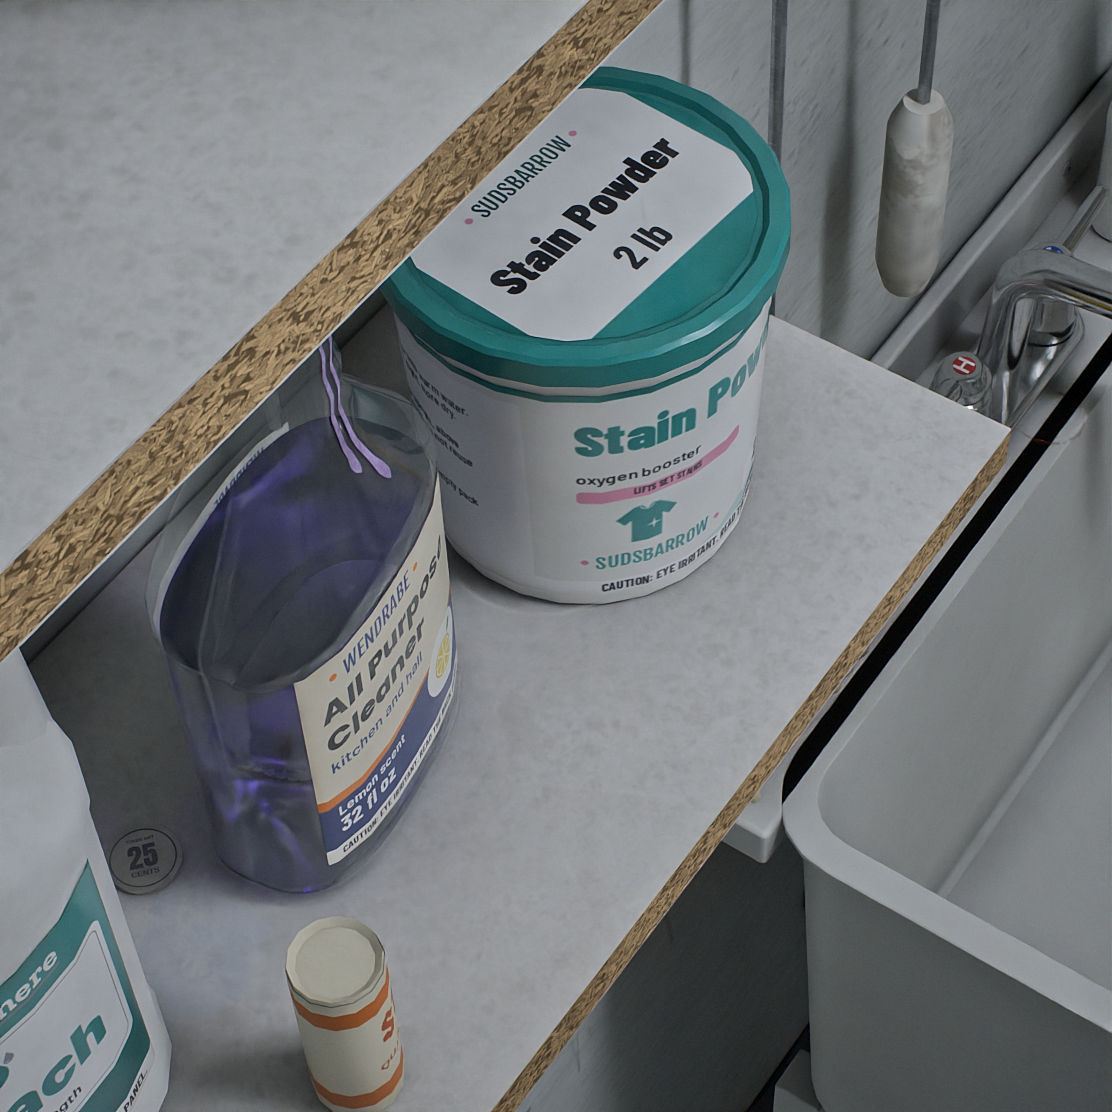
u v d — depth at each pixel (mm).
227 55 468
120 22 475
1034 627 1555
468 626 832
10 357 422
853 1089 1487
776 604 833
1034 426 1454
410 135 452
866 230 1331
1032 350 1469
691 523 815
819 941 1378
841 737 1326
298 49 468
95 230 440
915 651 1361
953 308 1475
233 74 464
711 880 1634
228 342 423
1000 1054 1334
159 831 784
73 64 468
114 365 420
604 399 746
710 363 755
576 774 795
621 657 822
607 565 815
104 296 430
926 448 872
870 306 1392
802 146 1203
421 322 743
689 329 734
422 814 788
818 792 1310
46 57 469
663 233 761
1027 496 1422
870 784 1395
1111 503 1589
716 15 1057
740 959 1787
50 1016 634
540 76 472
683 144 784
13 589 400
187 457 426
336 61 465
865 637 837
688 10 1032
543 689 816
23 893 595
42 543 401
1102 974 1589
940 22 1286
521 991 748
